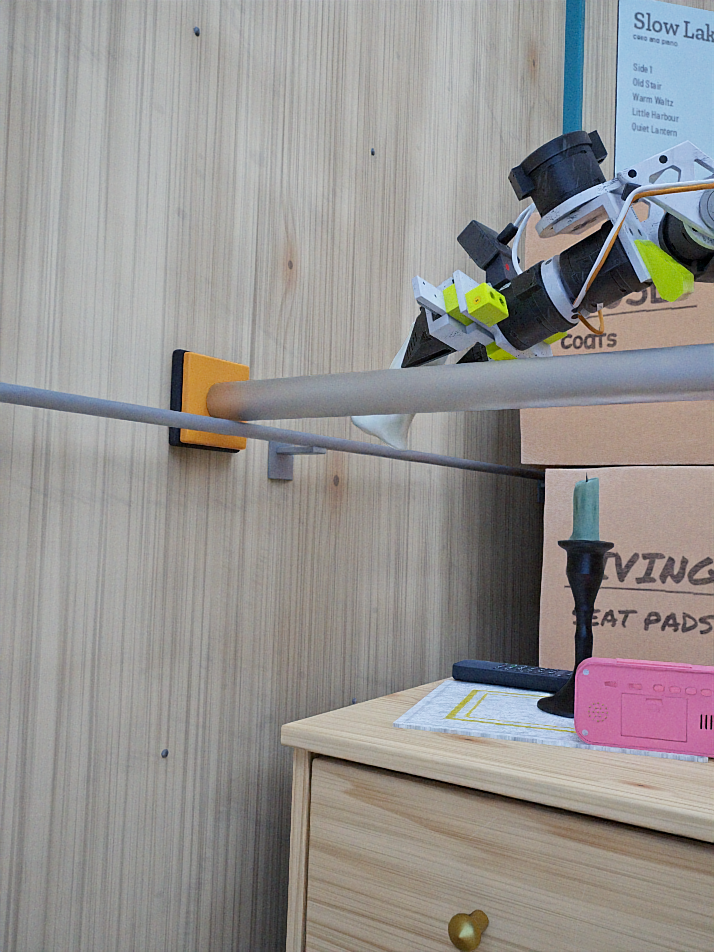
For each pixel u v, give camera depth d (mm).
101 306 740
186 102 823
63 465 707
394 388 697
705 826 615
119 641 755
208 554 847
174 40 811
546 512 1181
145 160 781
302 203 972
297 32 965
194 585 831
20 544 675
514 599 1451
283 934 943
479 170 1342
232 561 875
